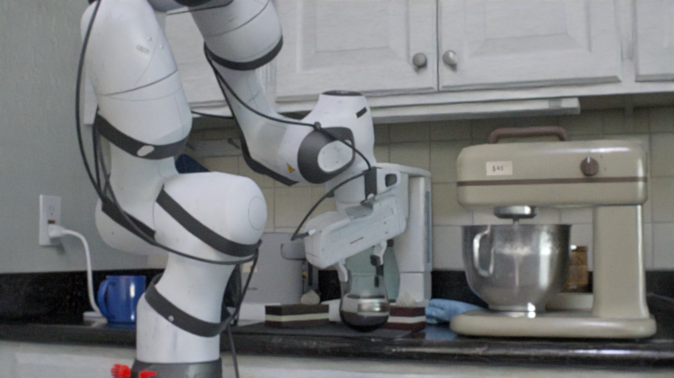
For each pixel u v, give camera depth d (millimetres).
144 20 1023
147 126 1045
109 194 1125
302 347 1469
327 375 1474
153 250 1134
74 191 2012
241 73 1224
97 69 1026
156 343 1086
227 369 1537
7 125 1790
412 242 1874
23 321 1724
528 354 1345
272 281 1958
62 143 1972
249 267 1979
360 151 1373
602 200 1435
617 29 1648
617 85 1653
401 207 1493
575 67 1663
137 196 1103
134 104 1033
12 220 1799
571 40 1673
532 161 1475
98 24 1006
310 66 1853
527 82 1697
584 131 1961
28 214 1850
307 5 1864
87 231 2057
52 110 1938
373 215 1442
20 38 1833
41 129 1899
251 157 1381
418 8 1776
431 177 2072
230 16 1147
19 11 1830
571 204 1456
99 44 1012
